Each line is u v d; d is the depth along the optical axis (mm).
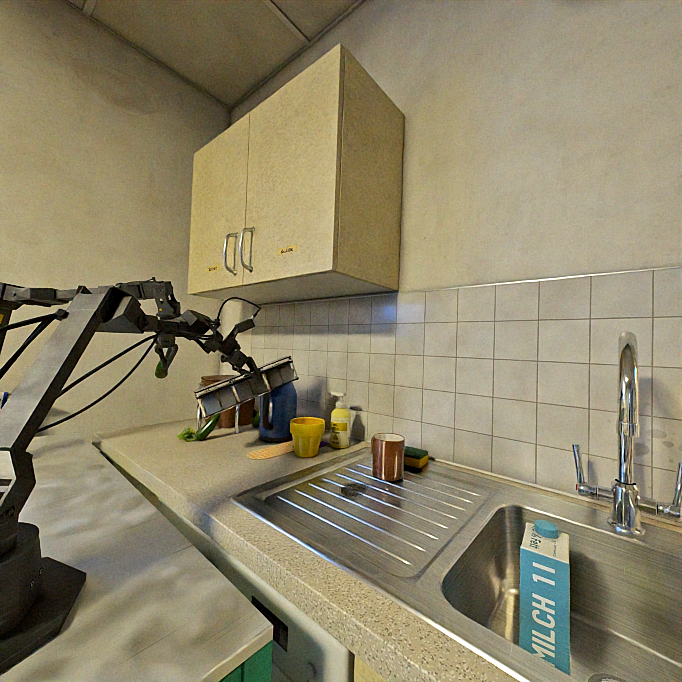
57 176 1249
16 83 1168
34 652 335
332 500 681
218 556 598
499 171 878
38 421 417
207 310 1698
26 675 313
